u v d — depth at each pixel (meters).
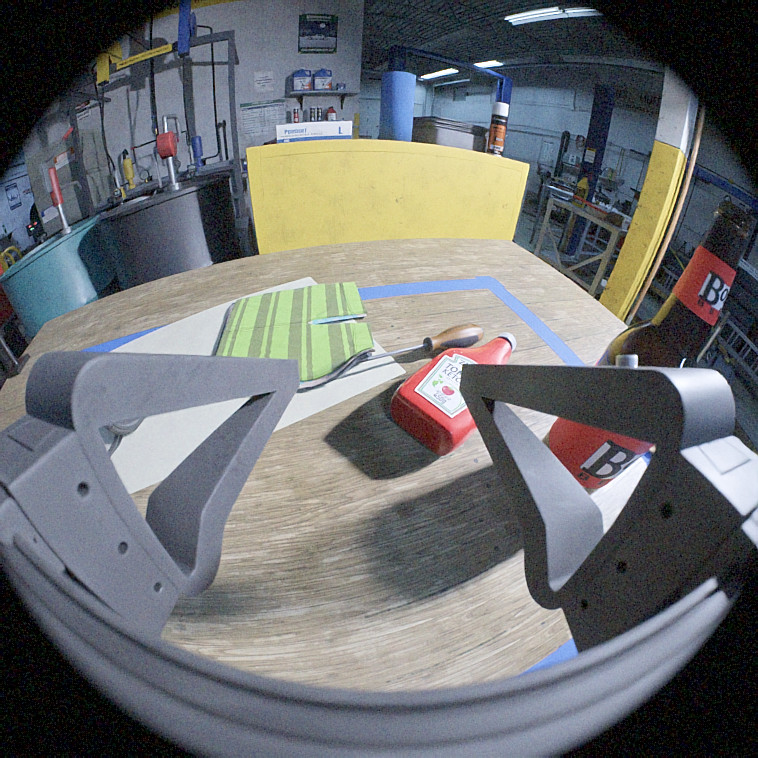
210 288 0.490
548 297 0.520
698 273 0.093
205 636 0.133
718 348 2.002
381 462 0.261
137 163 1.857
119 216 0.574
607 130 1.482
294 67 1.815
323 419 0.292
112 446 0.234
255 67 1.671
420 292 0.486
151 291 0.496
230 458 0.060
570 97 3.742
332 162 0.722
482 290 0.510
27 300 0.513
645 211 0.836
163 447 0.249
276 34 1.438
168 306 0.447
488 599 0.170
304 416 0.293
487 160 0.850
